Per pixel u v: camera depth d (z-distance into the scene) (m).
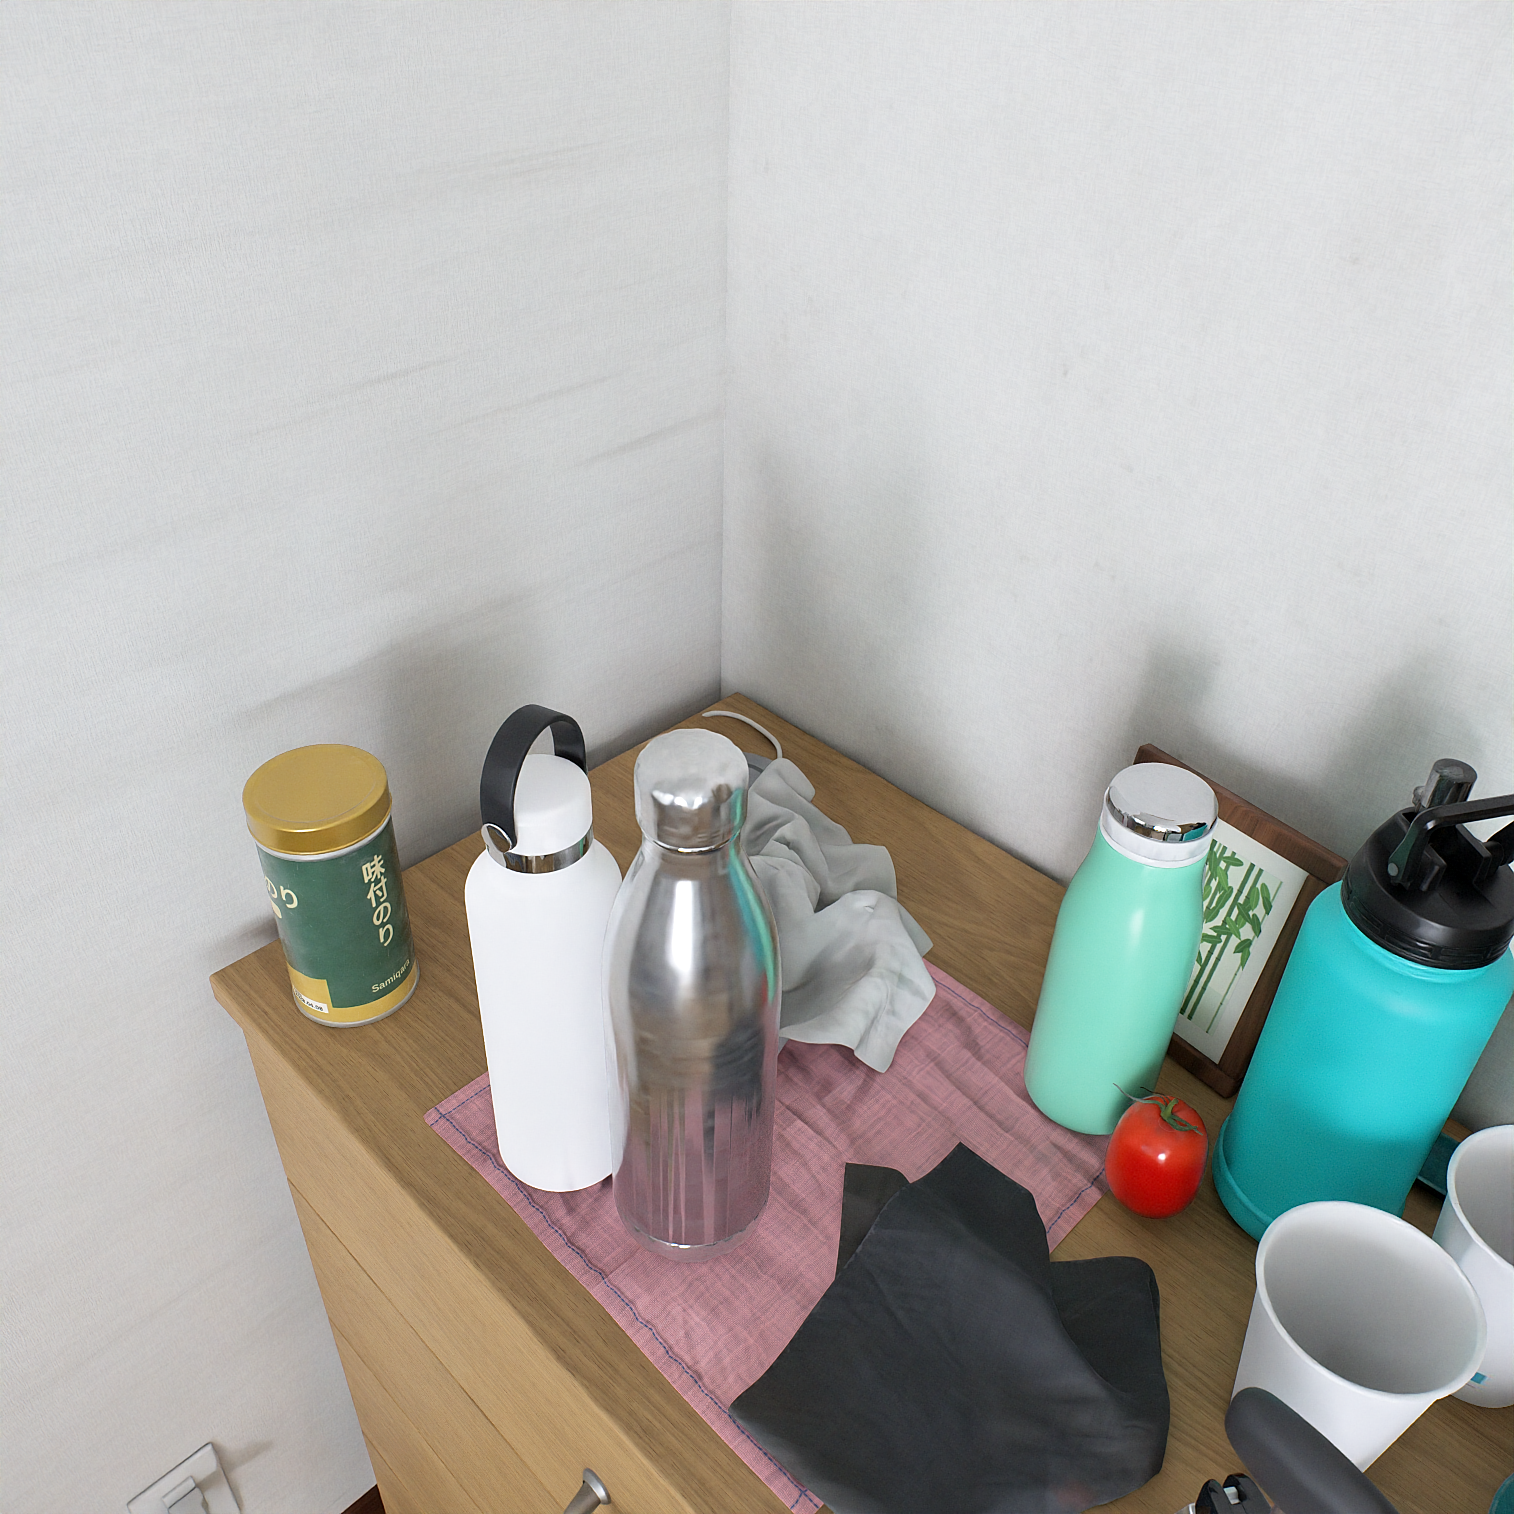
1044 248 0.740
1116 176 0.693
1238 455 0.709
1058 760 0.889
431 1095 0.765
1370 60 0.588
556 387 0.861
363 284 0.734
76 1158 0.863
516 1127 0.690
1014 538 0.839
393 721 0.889
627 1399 0.629
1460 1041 0.588
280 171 0.675
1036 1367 0.630
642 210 0.847
